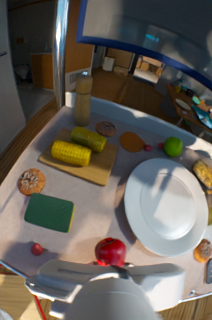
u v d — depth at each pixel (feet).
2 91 3.106
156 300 0.261
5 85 3.104
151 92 9.950
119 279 0.270
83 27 0.792
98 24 0.731
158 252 0.705
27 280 0.293
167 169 1.179
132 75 12.098
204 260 0.691
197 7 0.369
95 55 10.147
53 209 0.733
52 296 0.245
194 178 1.142
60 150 0.895
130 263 0.607
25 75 6.614
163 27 0.679
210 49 0.618
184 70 0.947
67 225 0.696
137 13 0.587
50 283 0.306
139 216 0.877
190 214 0.955
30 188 0.828
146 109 7.742
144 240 0.751
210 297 1.992
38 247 0.604
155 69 16.115
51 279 0.315
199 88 10.756
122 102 7.635
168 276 0.306
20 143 4.514
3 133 3.969
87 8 0.606
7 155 4.092
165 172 1.169
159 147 1.331
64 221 0.706
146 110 7.658
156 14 0.572
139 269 0.452
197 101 4.192
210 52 0.639
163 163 1.187
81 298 0.187
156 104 8.606
